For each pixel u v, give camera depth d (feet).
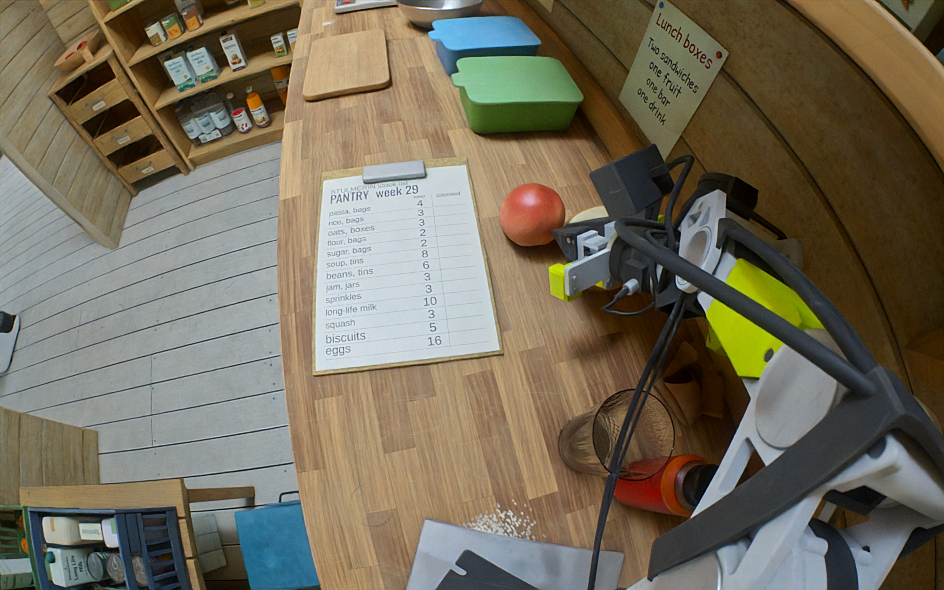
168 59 3.505
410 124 1.830
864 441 0.171
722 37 0.929
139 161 4.625
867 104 0.534
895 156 0.509
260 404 4.075
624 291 0.998
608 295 1.508
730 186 0.807
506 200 1.436
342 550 1.100
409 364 1.346
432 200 1.617
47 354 3.966
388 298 1.432
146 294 4.499
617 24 1.445
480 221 1.607
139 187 5.286
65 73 2.745
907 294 0.570
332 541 1.109
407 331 1.387
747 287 0.493
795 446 0.249
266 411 4.051
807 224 0.883
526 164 1.755
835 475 0.200
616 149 1.753
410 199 1.614
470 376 1.354
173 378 4.089
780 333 0.257
